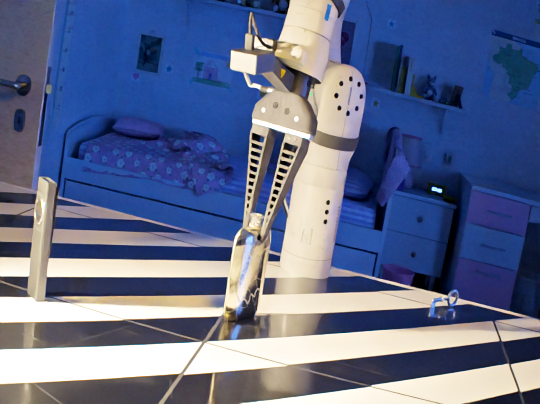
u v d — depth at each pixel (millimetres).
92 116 5200
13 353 853
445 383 1044
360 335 1166
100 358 898
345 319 1224
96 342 938
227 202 4708
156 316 1067
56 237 1315
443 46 5353
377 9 5373
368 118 5505
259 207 4688
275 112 1100
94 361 886
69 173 4809
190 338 1018
